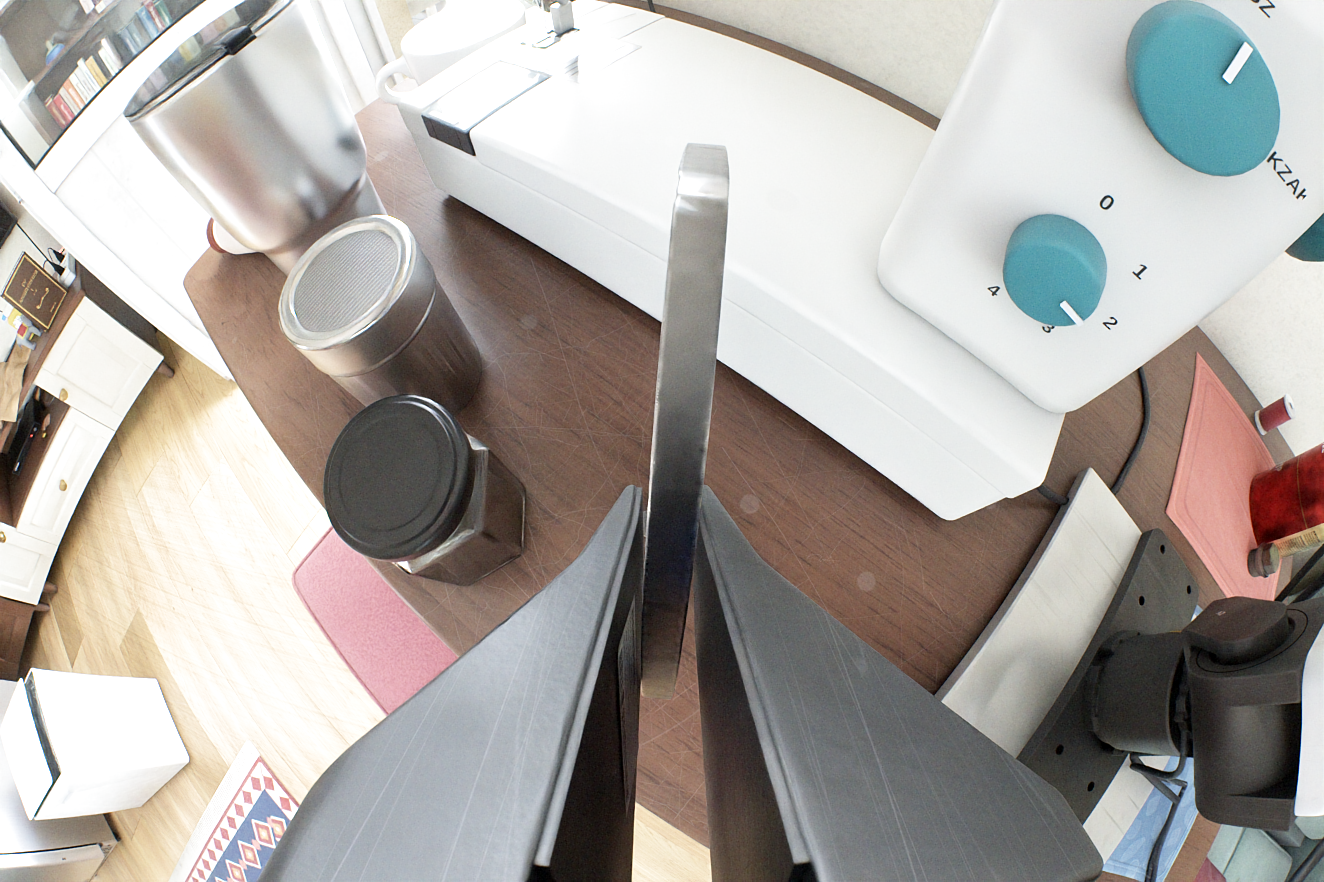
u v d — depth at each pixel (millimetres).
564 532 238
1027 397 168
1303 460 184
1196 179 65
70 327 672
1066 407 154
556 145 214
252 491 1004
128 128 470
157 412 1077
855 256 192
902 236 154
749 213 199
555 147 214
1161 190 75
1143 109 57
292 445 251
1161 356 284
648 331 276
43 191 342
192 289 297
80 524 932
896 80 376
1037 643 204
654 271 227
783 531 239
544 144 215
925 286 161
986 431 167
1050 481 248
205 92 107
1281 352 237
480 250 297
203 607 894
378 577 504
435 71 296
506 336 275
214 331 281
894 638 221
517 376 266
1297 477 186
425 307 195
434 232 304
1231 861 296
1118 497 244
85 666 770
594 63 243
